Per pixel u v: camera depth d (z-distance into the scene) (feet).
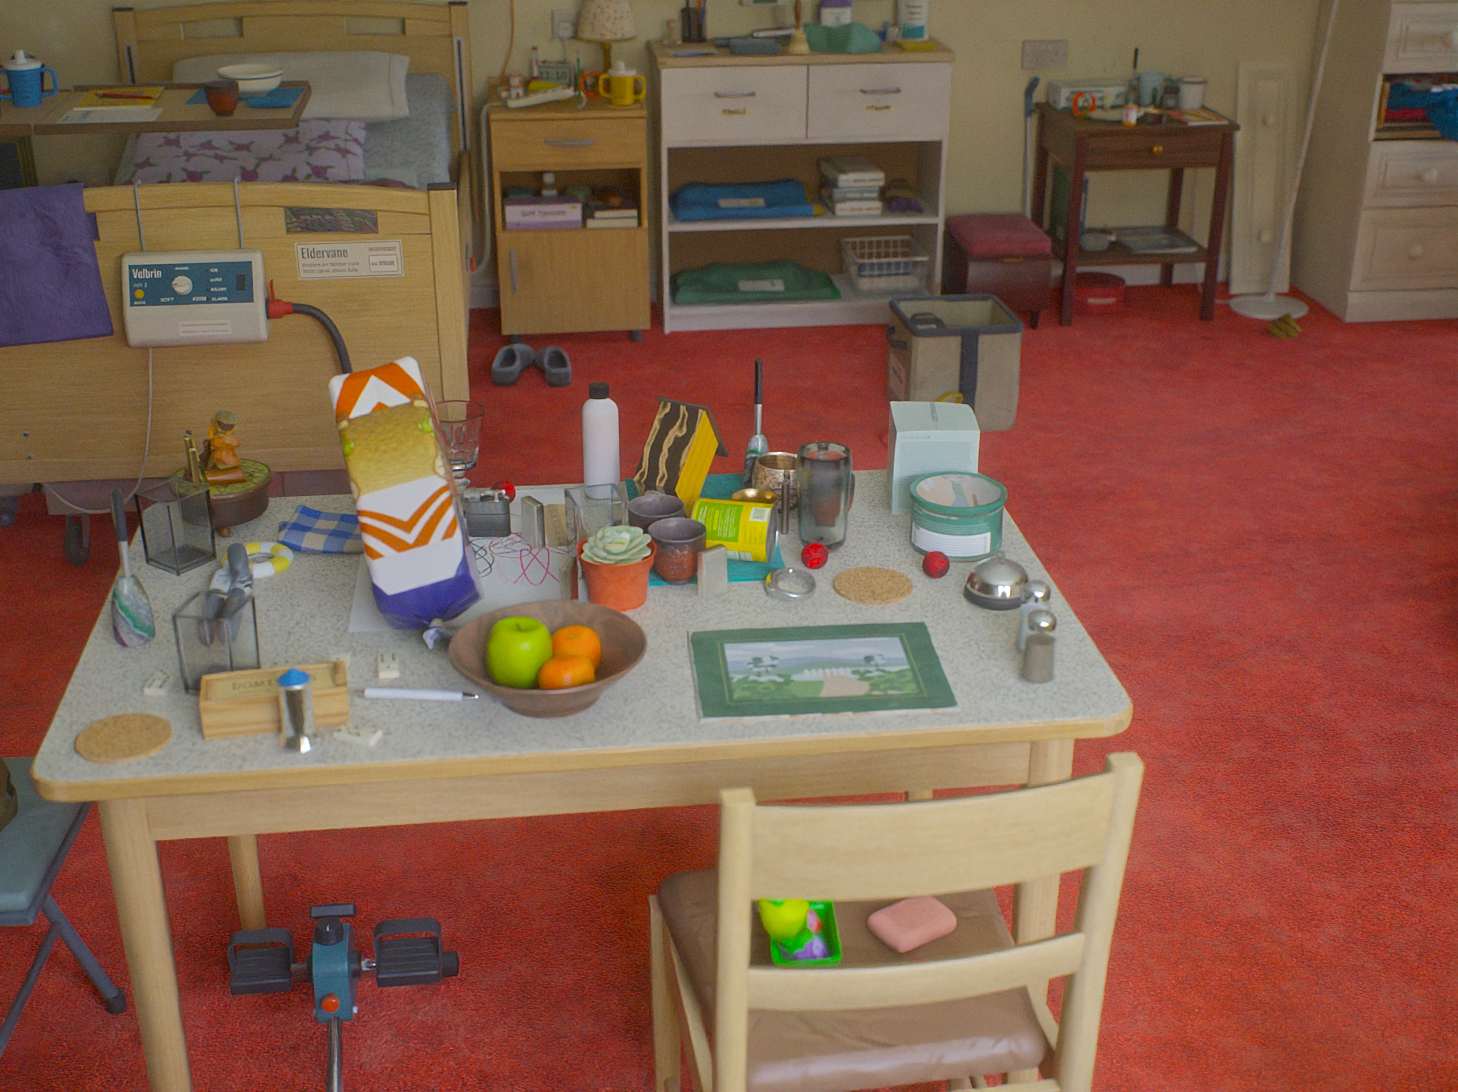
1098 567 13.323
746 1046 6.155
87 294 11.545
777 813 5.244
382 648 6.967
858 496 8.342
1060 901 9.527
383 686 6.690
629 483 8.445
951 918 6.705
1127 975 8.961
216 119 12.979
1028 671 6.673
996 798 5.311
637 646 6.582
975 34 18.794
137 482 12.149
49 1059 8.404
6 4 17.559
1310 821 10.222
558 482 14.839
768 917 6.385
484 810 6.543
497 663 6.481
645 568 7.198
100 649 6.962
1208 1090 8.203
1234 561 13.416
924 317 16.319
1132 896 9.567
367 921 9.374
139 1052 8.447
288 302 11.667
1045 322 18.826
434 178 16.020
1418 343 18.169
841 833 5.283
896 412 8.188
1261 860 9.870
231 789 6.167
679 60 17.314
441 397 12.256
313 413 12.195
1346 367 17.488
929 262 18.834
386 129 16.762
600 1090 8.208
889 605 7.304
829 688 6.642
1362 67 18.174
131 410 12.037
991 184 19.483
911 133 17.883
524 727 6.414
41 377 11.872
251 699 6.307
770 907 6.378
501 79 18.255
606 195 17.756
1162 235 19.210
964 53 18.863
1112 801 5.479
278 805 6.432
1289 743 11.008
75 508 12.311
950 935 6.723
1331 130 18.933
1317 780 10.621
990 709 6.528
